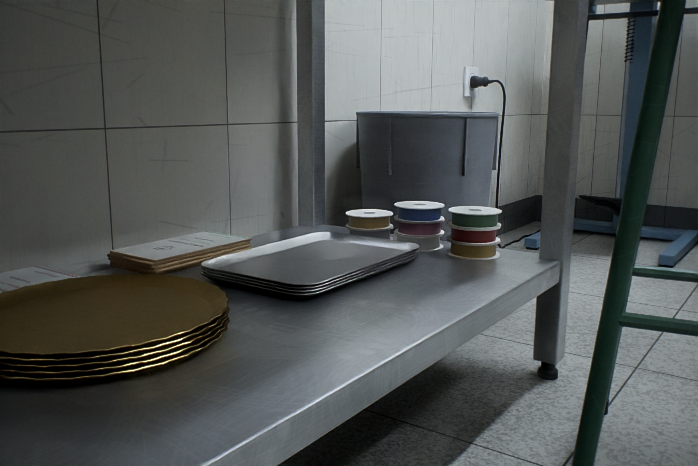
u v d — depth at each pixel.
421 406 0.987
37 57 0.893
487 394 1.029
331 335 0.701
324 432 0.559
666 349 1.221
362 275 0.907
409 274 0.951
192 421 0.511
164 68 1.063
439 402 1.001
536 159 2.487
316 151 1.292
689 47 2.162
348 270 0.917
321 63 1.274
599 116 2.355
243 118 1.219
